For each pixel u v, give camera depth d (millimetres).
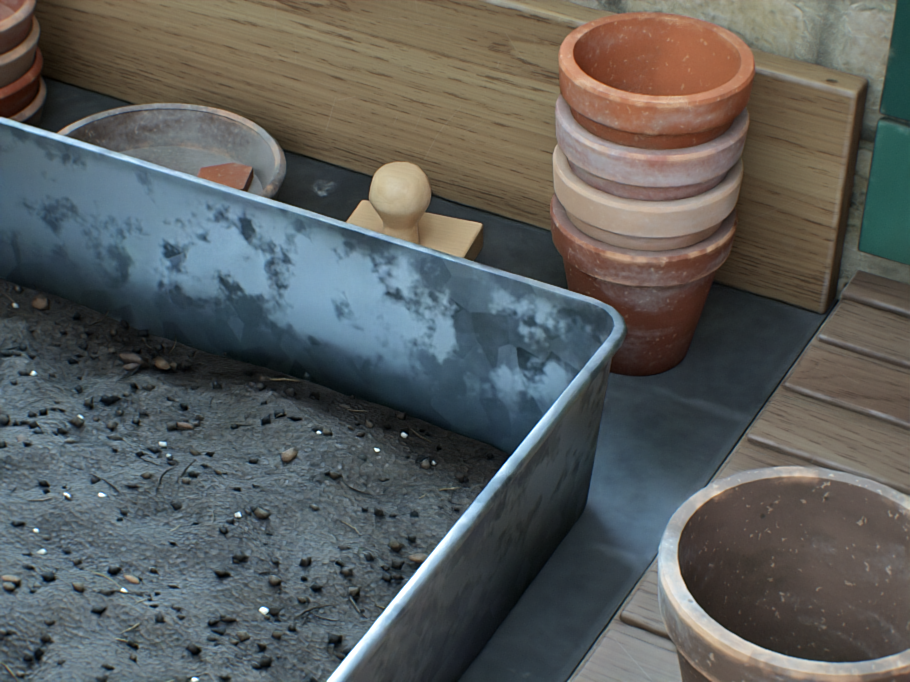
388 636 726
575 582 878
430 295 915
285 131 1163
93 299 1020
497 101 1077
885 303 1017
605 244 948
